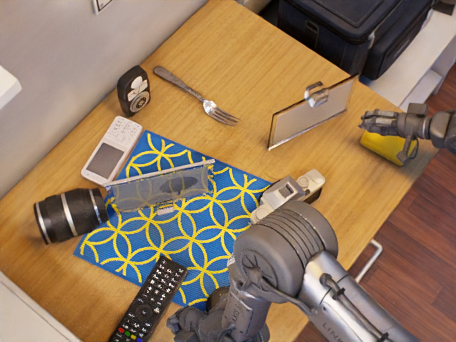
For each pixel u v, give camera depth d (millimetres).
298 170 1226
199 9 1375
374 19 1369
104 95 1280
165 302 1093
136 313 1083
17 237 1155
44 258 1141
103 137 1229
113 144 1224
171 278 1108
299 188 1116
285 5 1429
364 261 1997
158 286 1102
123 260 1141
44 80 1084
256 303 779
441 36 1663
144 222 1171
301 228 689
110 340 1066
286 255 668
